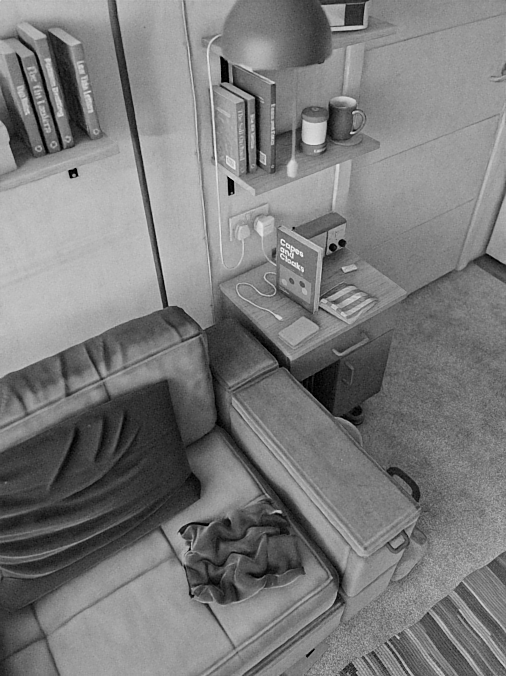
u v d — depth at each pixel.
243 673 1.273
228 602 1.249
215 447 1.582
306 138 1.479
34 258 1.378
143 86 1.277
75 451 1.216
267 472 1.535
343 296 1.735
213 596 1.246
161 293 1.603
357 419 2.116
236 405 1.506
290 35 0.762
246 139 1.384
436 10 1.667
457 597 1.688
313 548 1.391
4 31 1.044
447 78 1.887
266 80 1.292
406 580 1.731
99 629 1.252
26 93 1.007
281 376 1.554
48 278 1.437
